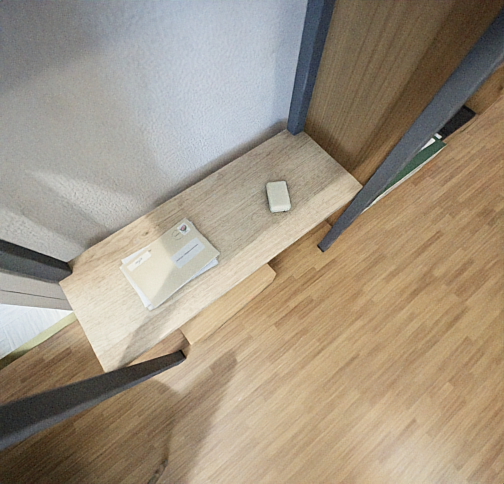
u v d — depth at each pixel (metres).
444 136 0.790
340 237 0.764
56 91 0.260
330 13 0.324
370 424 0.597
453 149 0.882
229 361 0.643
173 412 0.604
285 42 0.394
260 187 0.471
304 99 0.437
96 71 0.268
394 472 0.566
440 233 0.770
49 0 0.209
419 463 0.572
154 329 0.383
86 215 0.416
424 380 0.630
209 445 0.582
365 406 0.610
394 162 0.357
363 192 0.446
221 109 0.419
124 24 0.252
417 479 0.562
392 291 0.708
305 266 0.732
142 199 0.471
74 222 0.412
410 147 0.323
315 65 0.385
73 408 0.241
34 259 0.342
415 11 0.300
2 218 0.330
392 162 0.359
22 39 0.216
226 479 0.560
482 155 0.874
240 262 0.420
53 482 0.557
